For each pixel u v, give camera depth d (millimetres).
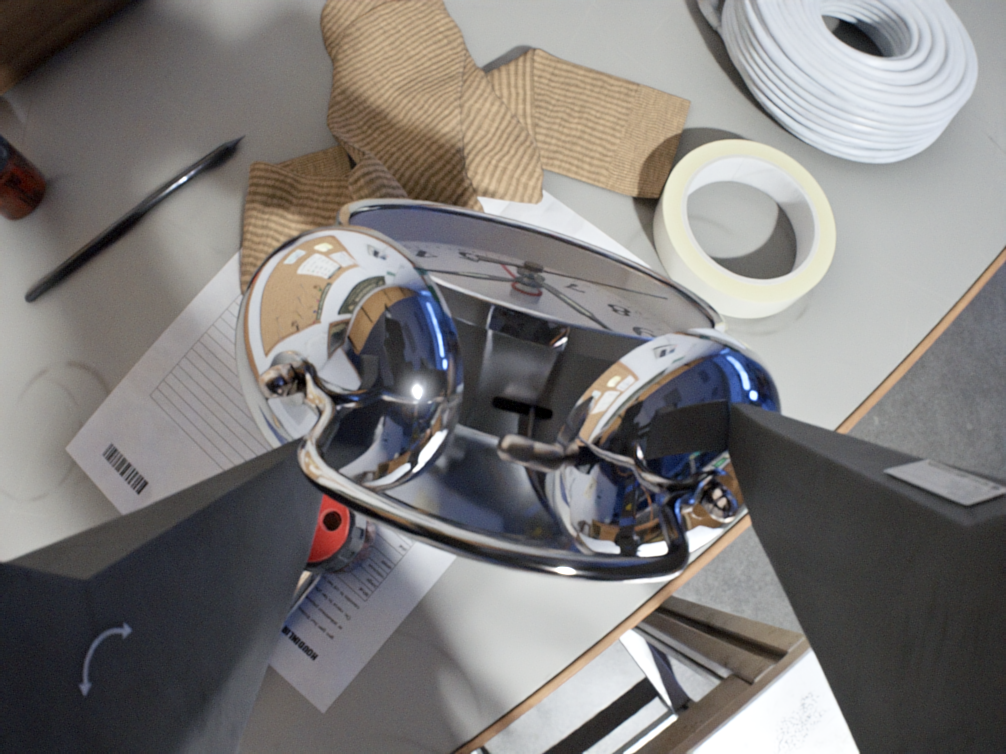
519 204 367
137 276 359
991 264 359
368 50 388
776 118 373
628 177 367
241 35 403
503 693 303
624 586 315
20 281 360
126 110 390
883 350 344
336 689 303
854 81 328
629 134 375
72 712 53
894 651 62
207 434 336
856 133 342
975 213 367
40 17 373
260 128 383
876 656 65
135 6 415
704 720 310
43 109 394
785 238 362
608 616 312
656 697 1118
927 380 1261
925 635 57
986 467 1212
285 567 95
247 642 84
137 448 334
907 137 341
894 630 62
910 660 59
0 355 348
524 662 307
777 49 337
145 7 414
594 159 370
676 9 405
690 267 330
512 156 354
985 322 1294
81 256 357
